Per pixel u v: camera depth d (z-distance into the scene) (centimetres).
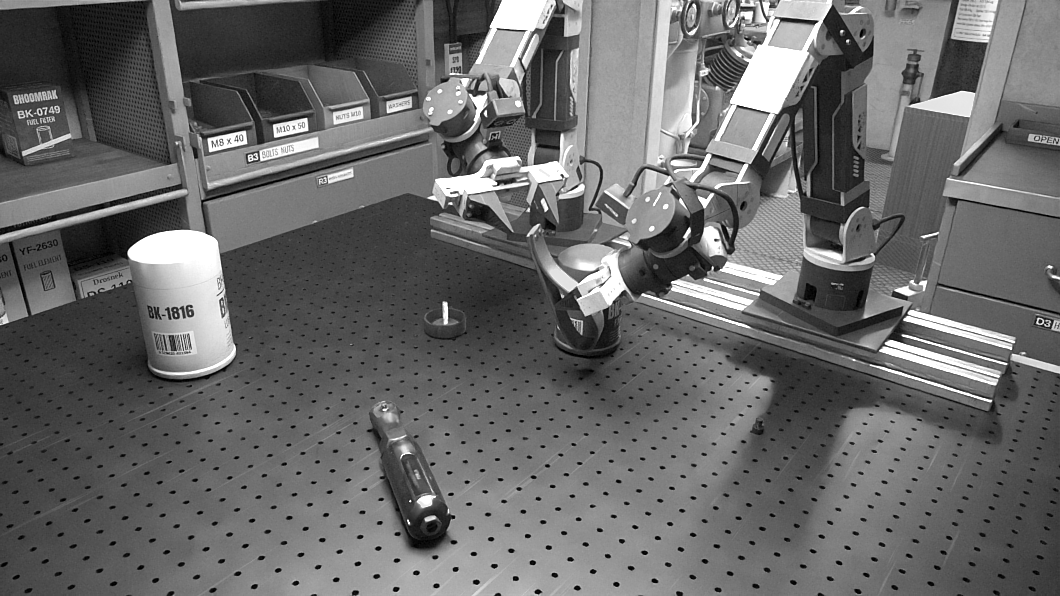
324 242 146.8
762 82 89.8
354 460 87.2
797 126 452.6
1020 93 187.0
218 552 74.1
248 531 76.7
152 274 95.4
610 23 246.3
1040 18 179.9
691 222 85.1
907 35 513.3
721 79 365.6
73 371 103.7
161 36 152.9
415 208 165.8
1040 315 150.3
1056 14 177.9
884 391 102.2
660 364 107.7
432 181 223.3
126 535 75.9
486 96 103.6
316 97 190.9
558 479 84.8
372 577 71.6
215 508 79.7
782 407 98.4
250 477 84.2
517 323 118.1
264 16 216.4
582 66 251.6
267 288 127.9
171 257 95.5
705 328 117.6
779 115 87.7
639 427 93.9
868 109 542.5
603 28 248.3
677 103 326.3
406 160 212.9
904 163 335.4
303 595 69.5
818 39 87.0
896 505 81.8
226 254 140.8
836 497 82.8
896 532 78.0
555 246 134.2
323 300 124.2
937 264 160.8
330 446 89.5
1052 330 149.9
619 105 253.8
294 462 86.7
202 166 165.0
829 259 108.3
